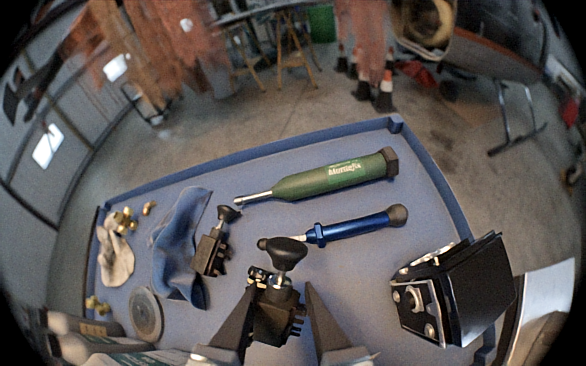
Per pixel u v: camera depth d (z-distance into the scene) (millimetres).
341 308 197
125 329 189
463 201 955
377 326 170
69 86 1894
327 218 277
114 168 2329
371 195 282
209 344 72
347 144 352
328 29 2944
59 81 1463
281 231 280
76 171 2810
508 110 1286
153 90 1032
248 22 2150
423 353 121
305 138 354
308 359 161
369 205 273
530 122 1036
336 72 2268
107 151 3016
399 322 164
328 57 2673
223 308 221
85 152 3065
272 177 343
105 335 129
